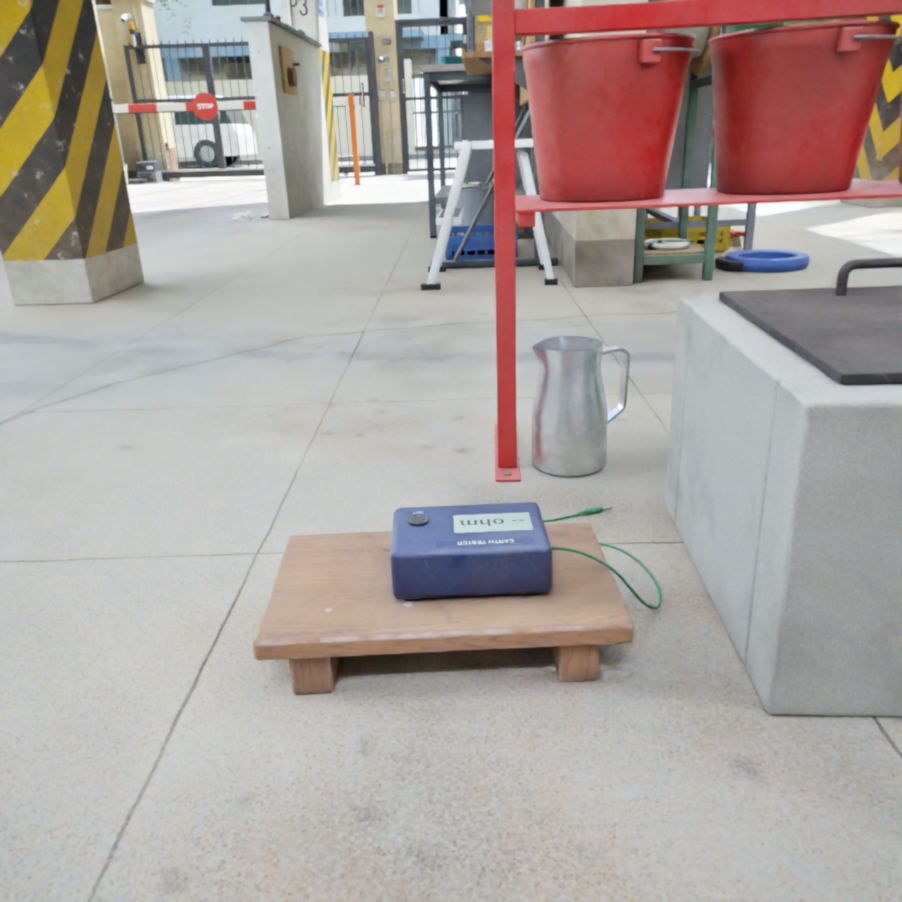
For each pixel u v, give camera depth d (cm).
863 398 62.9
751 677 77.5
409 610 79.0
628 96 108.8
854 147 113.3
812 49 105.6
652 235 351.5
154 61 1111.3
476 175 536.8
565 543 90.7
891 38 108.3
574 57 107.8
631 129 111.0
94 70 284.7
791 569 67.8
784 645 70.5
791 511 66.3
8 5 246.8
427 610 78.9
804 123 109.7
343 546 91.9
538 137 118.1
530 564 78.7
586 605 78.8
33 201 267.4
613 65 107.0
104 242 288.2
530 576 79.2
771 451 70.6
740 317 90.8
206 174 1160.2
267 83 525.1
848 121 110.3
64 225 269.8
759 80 109.9
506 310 119.4
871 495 65.0
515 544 78.8
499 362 122.4
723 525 85.6
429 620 77.3
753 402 75.2
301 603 80.9
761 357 75.0
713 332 88.2
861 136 113.5
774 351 76.8
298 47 594.0
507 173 112.4
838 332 78.2
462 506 87.2
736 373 80.2
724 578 85.7
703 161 394.5
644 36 105.4
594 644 76.2
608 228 270.0
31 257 274.2
